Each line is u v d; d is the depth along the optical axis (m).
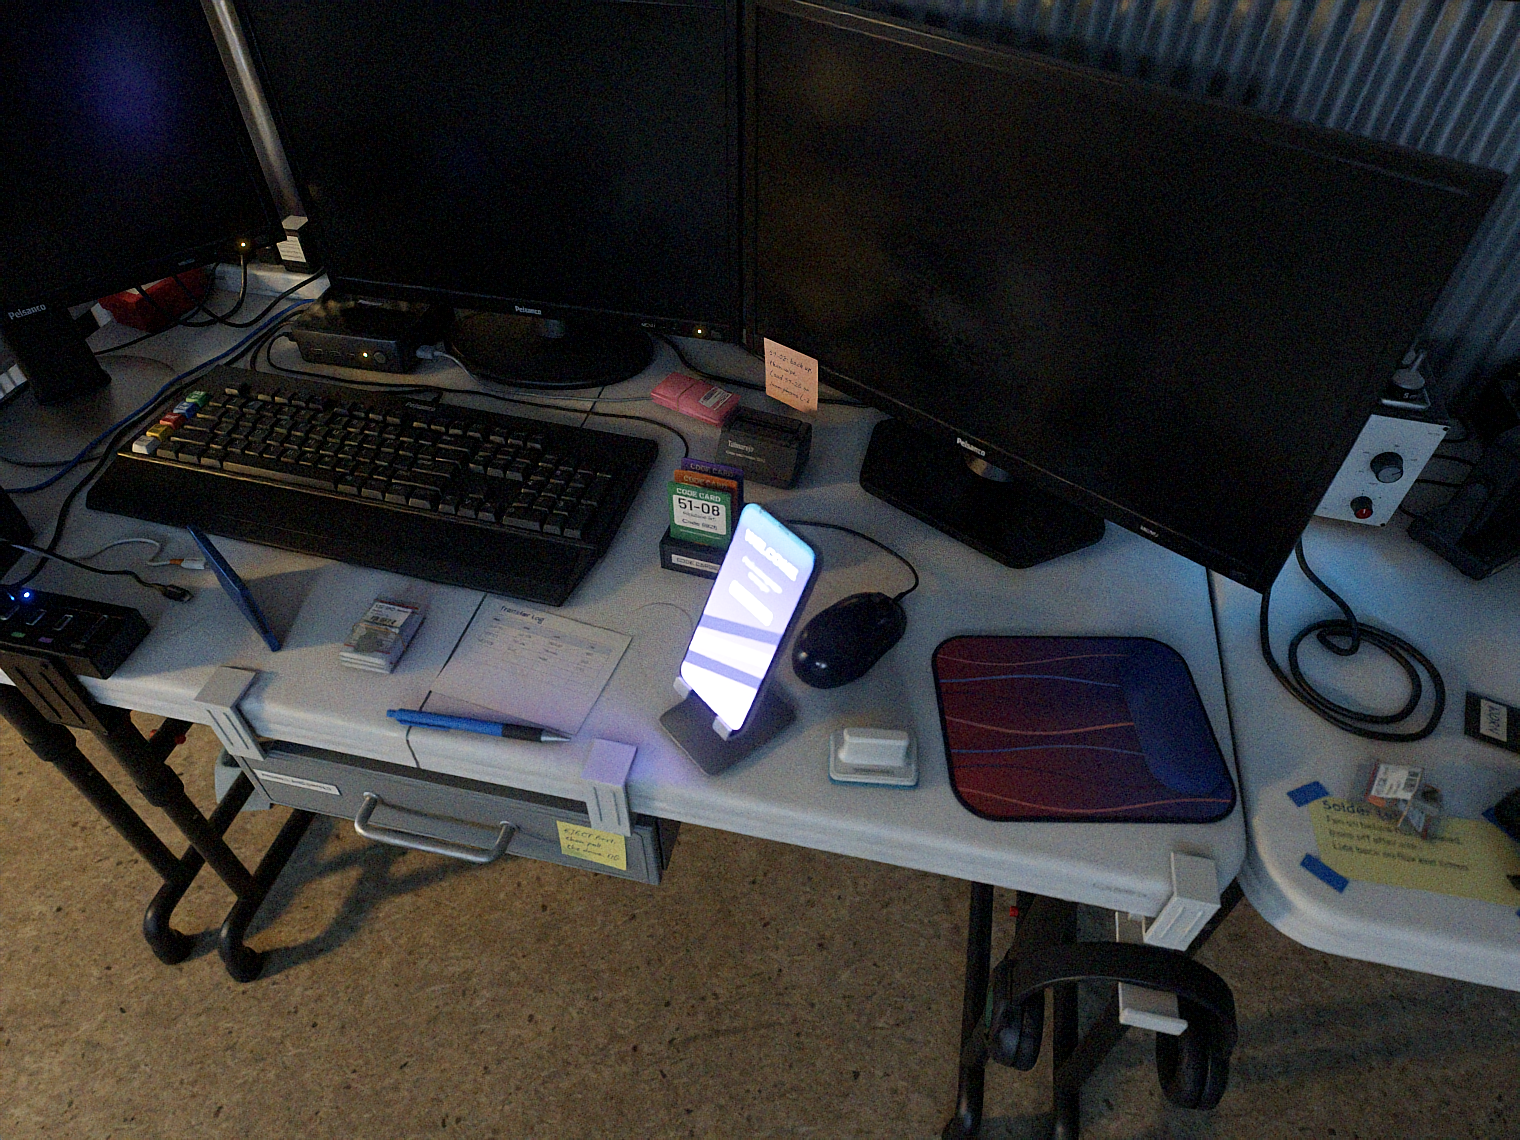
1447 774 0.683
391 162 0.900
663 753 0.690
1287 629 0.777
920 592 0.803
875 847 0.665
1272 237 0.580
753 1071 1.357
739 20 0.750
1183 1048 0.739
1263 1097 1.339
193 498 0.858
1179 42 0.826
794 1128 1.307
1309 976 1.457
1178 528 0.739
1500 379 0.934
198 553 0.828
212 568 0.772
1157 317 0.656
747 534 0.631
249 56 1.015
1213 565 0.734
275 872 1.454
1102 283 0.669
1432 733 0.707
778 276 0.871
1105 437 0.737
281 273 1.102
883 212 0.757
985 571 0.820
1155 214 0.619
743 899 1.535
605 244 0.913
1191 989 0.671
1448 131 0.825
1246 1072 1.361
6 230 0.804
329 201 0.945
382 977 1.445
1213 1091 0.728
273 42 0.842
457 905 1.524
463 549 0.815
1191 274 0.625
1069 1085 1.224
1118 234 0.642
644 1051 1.375
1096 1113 1.323
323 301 1.030
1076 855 0.637
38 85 0.765
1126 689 0.722
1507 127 0.819
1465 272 0.910
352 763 0.756
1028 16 0.835
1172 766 0.666
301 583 0.804
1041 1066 1.365
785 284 0.871
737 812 0.672
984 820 0.654
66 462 0.905
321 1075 1.349
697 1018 1.407
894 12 0.857
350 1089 1.337
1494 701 0.724
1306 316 0.593
